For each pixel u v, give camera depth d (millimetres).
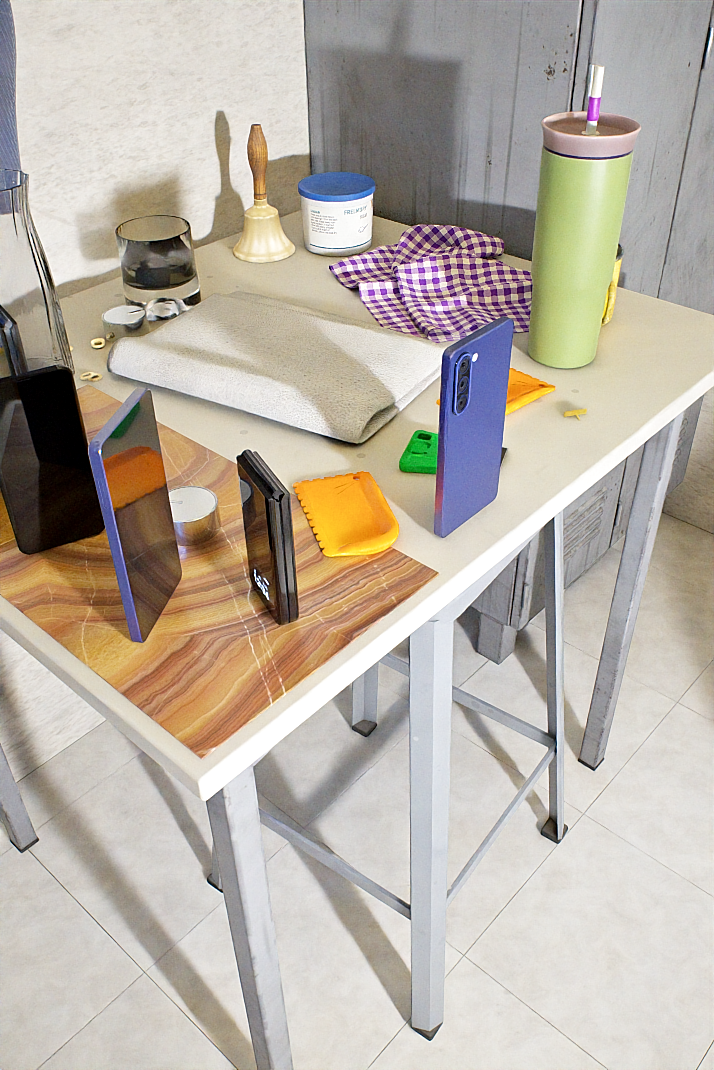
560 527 994
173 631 663
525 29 1066
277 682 623
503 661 1666
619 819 1402
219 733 589
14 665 1370
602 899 1299
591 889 1312
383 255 1190
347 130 1314
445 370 652
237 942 841
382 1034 1160
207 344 977
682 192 1351
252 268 1192
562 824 1353
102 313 1092
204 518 731
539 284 924
